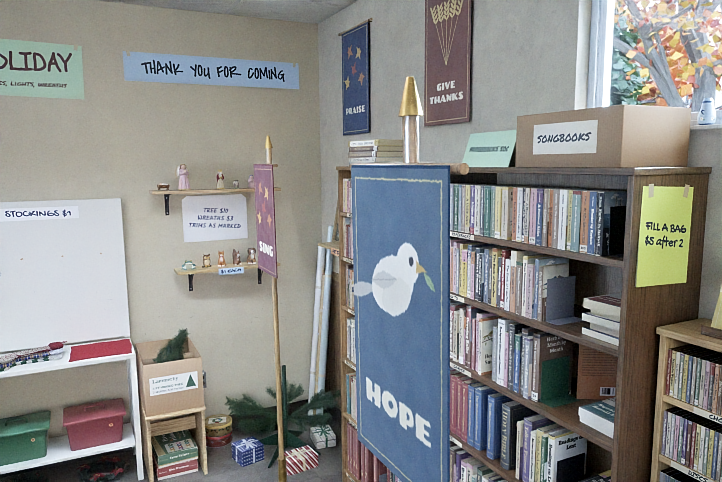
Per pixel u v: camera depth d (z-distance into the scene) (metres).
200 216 3.704
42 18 3.185
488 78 2.360
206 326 3.811
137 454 3.311
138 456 3.315
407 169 0.857
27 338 3.278
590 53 1.963
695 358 1.447
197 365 3.293
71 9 3.242
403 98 0.890
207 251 3.752
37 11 3.171
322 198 4.045
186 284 3.718
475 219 2.049
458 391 2.228
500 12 2.268
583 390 1.862
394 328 0.936
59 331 3.347
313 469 3.436
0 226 3.151
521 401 1.873
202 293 3.772
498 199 1.928
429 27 2.685
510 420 1.976
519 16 2.175
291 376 4.132
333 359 4.069
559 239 1.696
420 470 0.900
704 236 1.592
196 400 3.315
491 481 2.091
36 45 3.188
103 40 3.333
